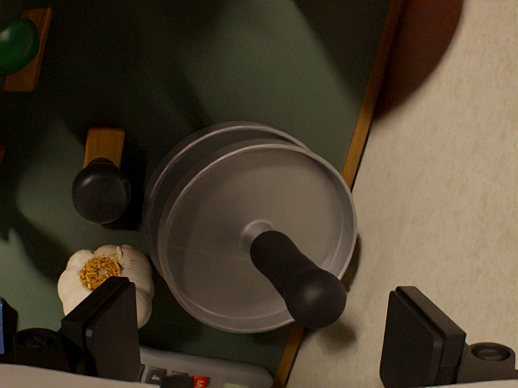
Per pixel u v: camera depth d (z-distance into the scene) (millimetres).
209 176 236
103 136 234
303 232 269
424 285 257
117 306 105
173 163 252
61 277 239
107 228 270
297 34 278
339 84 301
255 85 279
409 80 298
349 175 328
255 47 271
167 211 225
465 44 250
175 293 235
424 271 259
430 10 283
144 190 273
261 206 253
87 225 265
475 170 235
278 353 353
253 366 339
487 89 231
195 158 274
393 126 308
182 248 243
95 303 97
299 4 272
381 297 291
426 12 287
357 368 298
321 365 339
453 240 242
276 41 275
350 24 289
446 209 251
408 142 291
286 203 258
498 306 204
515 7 208
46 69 225
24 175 239
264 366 348
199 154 274
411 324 105
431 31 281
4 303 254
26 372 52
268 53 275
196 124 273
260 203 252
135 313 122
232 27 261
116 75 244
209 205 241
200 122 273
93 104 244
